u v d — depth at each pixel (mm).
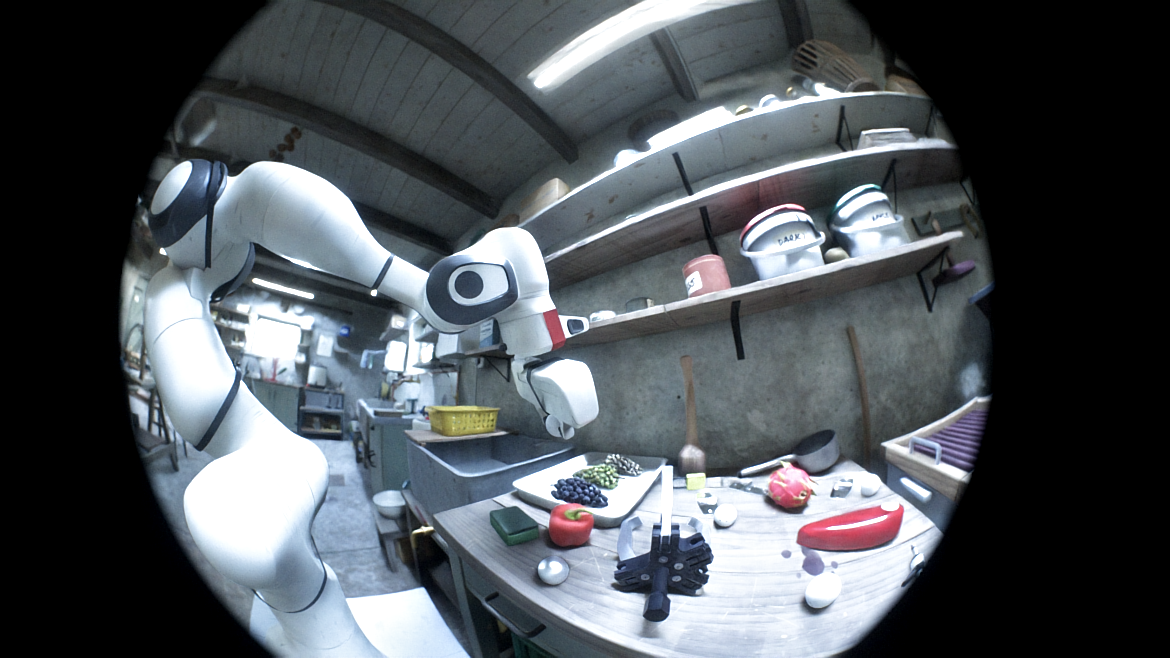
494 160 1459
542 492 518
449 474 527
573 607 152
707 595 128
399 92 784
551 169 1489
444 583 563
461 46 594
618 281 946
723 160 640
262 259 1791
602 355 923
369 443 1460
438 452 923
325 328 3173
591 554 263
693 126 577
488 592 243
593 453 788
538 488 544
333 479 1371
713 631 72
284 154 764
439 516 352
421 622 155
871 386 281
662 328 720
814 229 370
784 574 100
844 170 267
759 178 424
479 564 234
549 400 302
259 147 549
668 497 244
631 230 710
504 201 1839
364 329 3840
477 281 244
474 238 1942
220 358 78
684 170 723
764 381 527
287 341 2603
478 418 930
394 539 784
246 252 132
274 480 76
